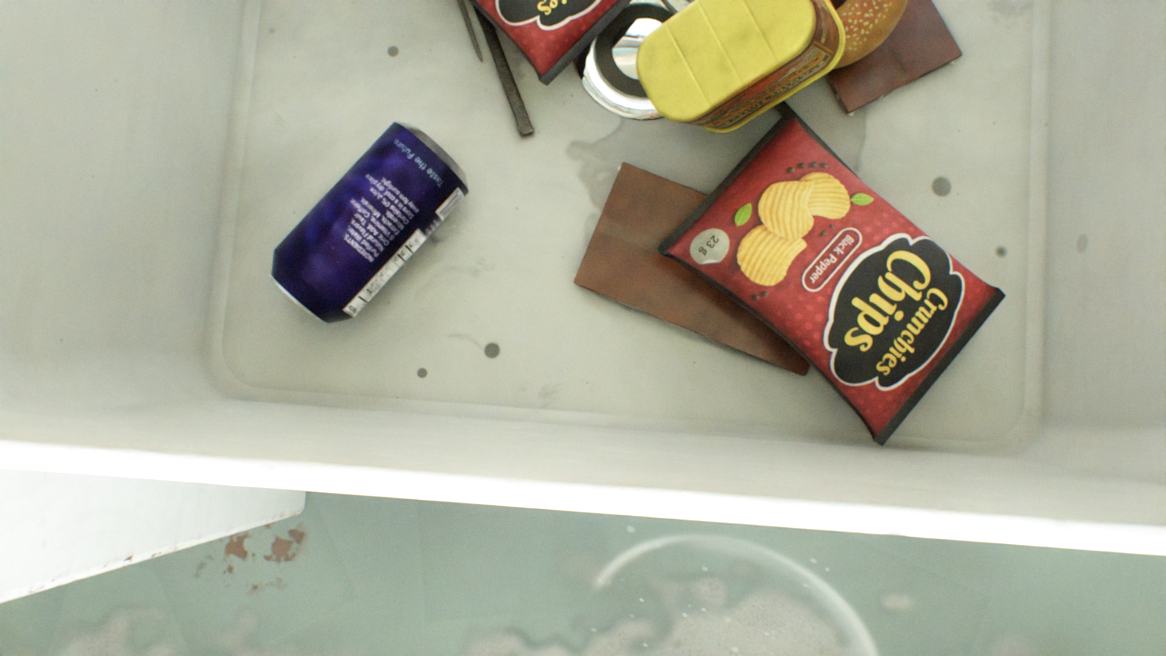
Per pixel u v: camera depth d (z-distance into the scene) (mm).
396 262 556
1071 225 563
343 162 602
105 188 466
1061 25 592
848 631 1104
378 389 586
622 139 603
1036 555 1113
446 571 1112
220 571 1112
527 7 566
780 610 1107
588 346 589
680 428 580
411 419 514
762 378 586
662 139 603
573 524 1118
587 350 588
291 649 1103
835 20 555
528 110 605
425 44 610
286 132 604
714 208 562
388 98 606
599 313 591
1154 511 313
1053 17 602
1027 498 325
